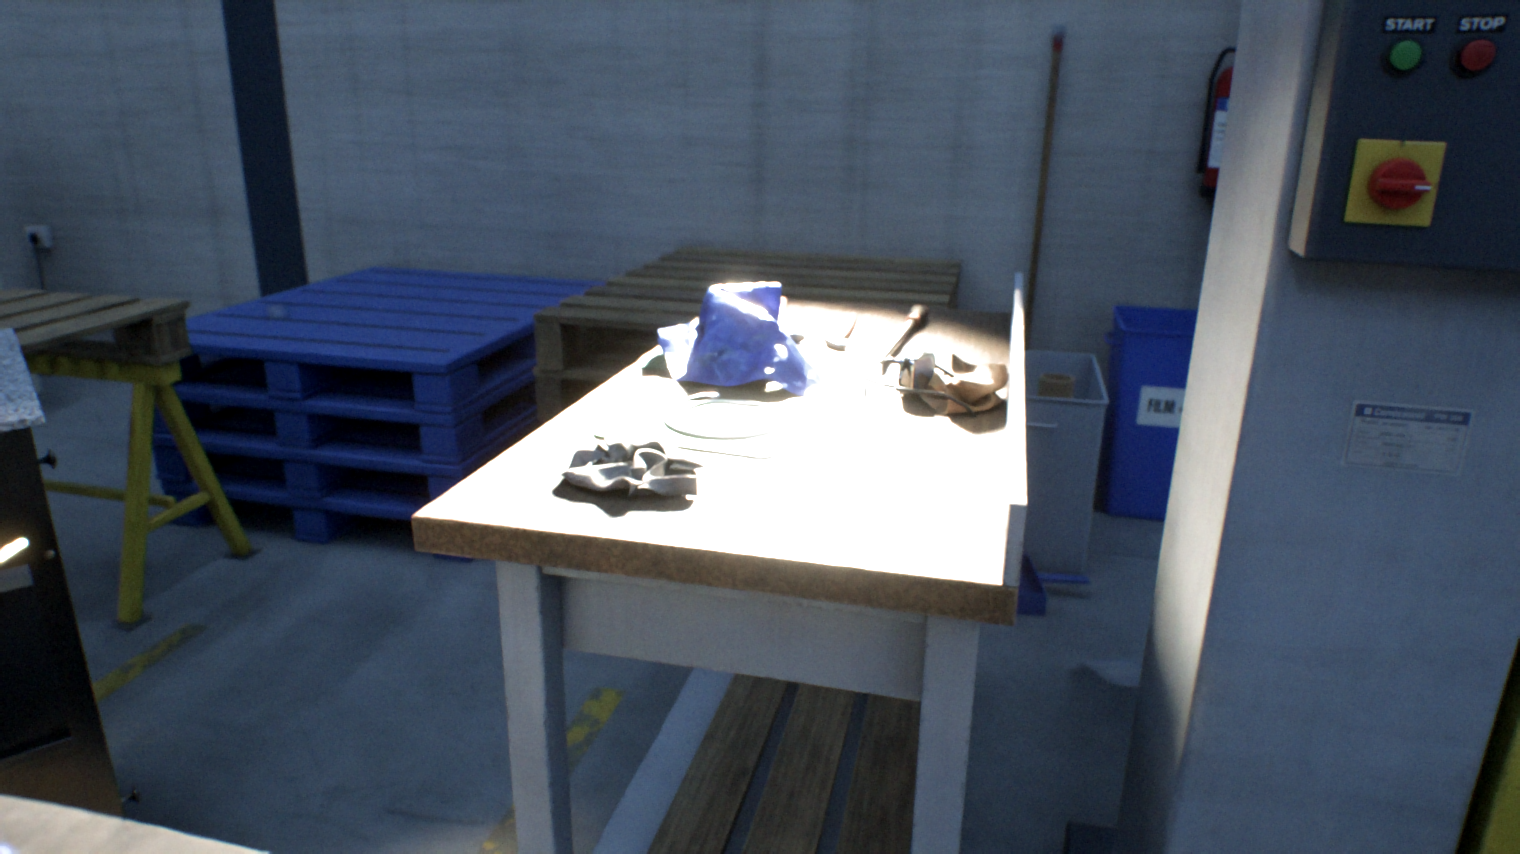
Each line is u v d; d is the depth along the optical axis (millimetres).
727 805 1482
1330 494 975
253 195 3971
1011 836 1775
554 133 3601
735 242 3567
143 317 2280
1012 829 1792
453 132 3692
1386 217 822
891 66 3261
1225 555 1020
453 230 3815
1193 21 3016
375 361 2618
